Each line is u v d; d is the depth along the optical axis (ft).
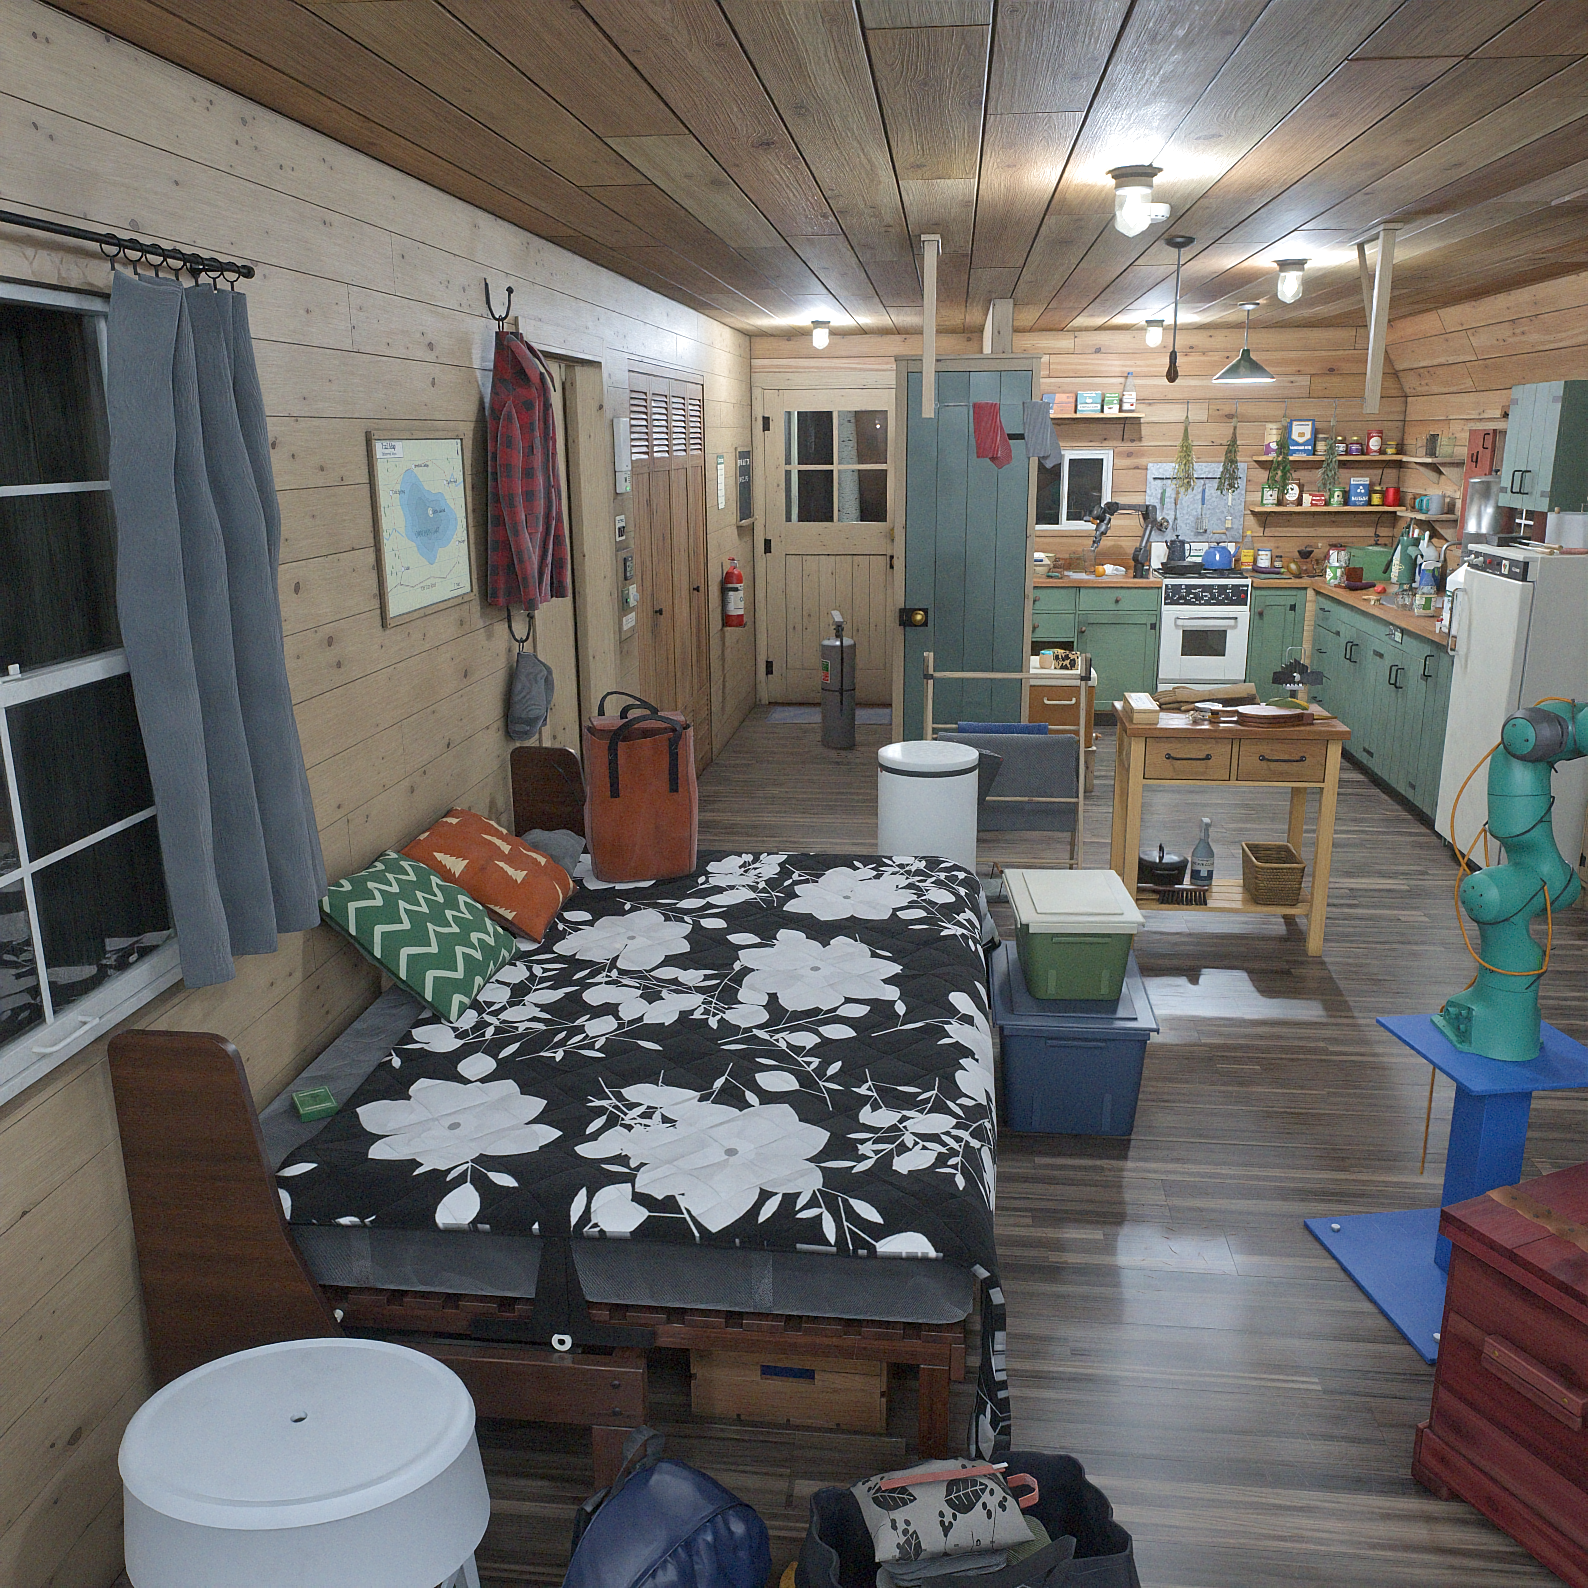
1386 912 16.746
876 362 27.936
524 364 12.085
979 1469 6.298
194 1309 7.158
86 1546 6.849
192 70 7.564
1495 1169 9.121
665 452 20.352
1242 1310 9.196
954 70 7.618
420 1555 5.654
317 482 9.101
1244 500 27.774
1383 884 17.777
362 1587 5.536
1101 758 24.770
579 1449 7.987
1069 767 16.634
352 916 9.102
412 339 10.644
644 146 9.555
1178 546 27.379
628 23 6.711
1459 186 11.432
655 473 19.624
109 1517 7.035
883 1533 6.063
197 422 6.962
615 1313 7.216
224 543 7.436
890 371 27.903
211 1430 5.841
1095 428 27.784
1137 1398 8.368
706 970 10.058
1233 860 18.826
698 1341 7.129
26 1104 6.351
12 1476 6.286
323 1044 9.362
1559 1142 11.321
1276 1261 9.735
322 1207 7.076
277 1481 5.552
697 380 22.487
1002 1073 11.944
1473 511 20.834
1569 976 14.743
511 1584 7.052
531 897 10.709
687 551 22.122
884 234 13.883
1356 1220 10.158
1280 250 15.370
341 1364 6.250
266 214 8.358
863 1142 7.591
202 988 7.814
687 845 12.068
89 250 6.662
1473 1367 7.290
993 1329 6.799
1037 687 22.219
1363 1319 9.092
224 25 6.682
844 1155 7.454
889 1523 6.090
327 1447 5.737
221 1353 7.211
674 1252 6.978
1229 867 18.527
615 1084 8.302
